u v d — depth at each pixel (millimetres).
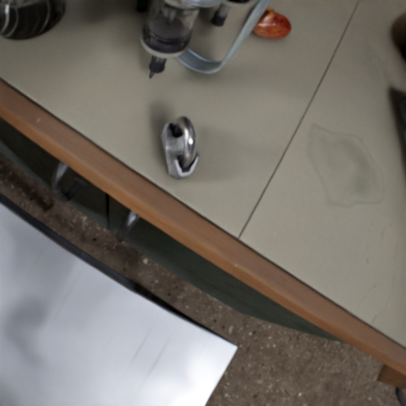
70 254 234
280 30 268
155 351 238
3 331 207
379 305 265
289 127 268
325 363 1158
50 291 225
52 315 221
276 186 254
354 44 319
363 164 286
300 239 252
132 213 343
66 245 862
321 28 308
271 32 268
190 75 251
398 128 313
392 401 1225
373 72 318
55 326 220
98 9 240
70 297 228
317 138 275
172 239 458
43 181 792
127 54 240
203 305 1072
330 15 318
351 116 293
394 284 274
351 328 252
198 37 261
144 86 239
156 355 238
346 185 275
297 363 1126
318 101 283
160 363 237
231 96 258
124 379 227
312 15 308
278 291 240
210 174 241
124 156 225
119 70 236
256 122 260
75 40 230
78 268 234
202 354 248
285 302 258
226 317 1086
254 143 256
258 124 260
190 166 211
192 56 251
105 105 228
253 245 240
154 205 225
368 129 297
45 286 224
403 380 1071
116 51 238
